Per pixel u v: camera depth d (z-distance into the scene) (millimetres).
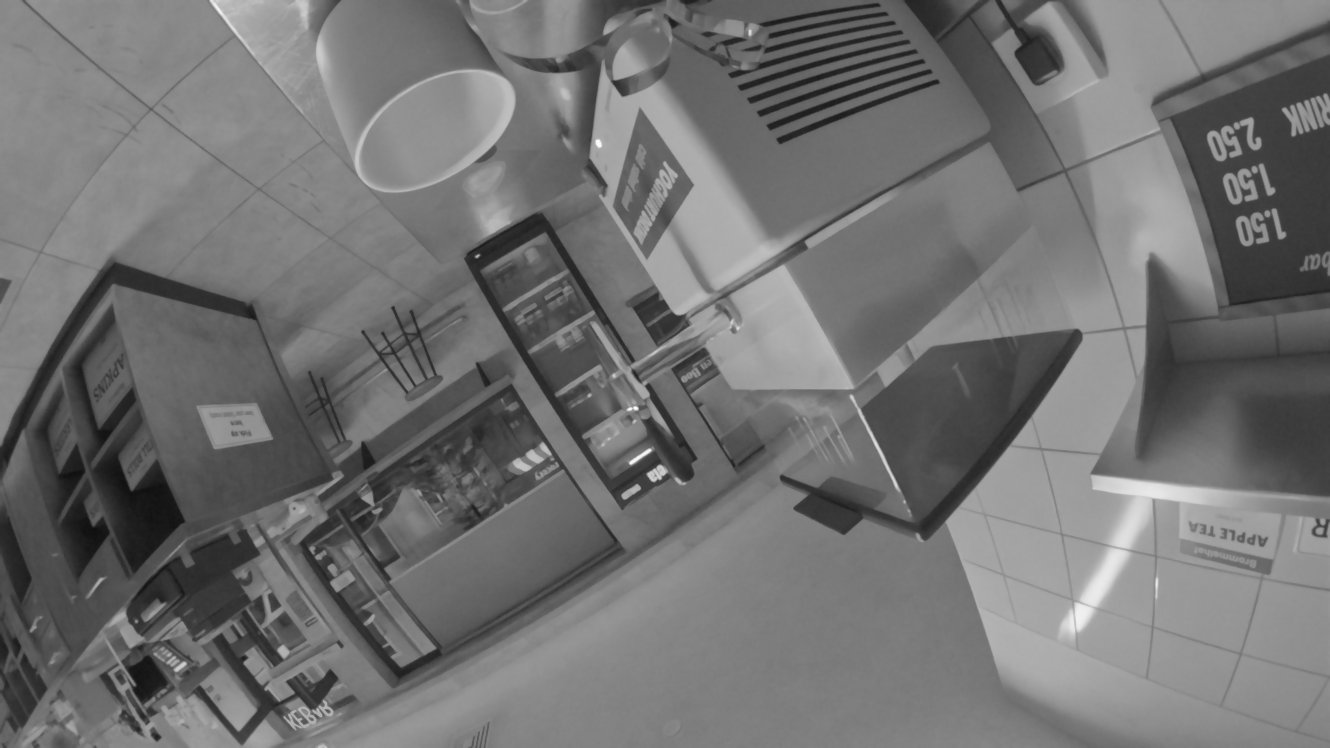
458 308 3225
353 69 131
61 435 556
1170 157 223
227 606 765
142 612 560
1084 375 447
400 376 3099
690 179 303
